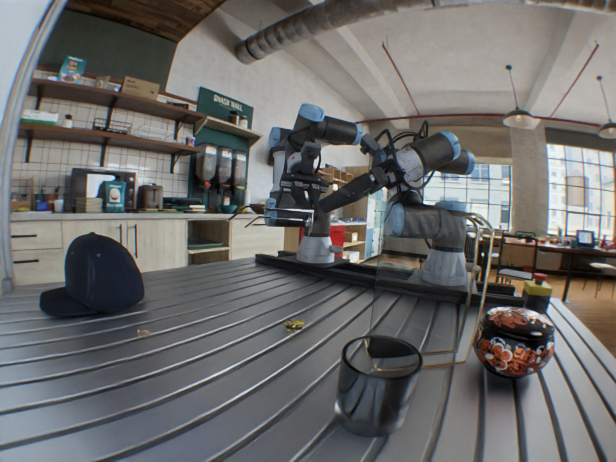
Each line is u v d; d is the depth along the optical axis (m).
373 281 0.615
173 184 1.919
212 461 0.125
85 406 0.124
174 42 1.638
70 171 1.158
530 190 3.562
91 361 0.193
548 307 0.392
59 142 1.043
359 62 2.728
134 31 1.288
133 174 1.328
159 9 1.161
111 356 0.219
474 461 0.113
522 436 0.112
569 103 2.259
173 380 0.214
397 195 0.572
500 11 1.338
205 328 0.352
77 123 1.134
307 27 1.757
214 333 0.349
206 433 0.152
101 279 0.321
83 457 0.071
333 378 0.256
